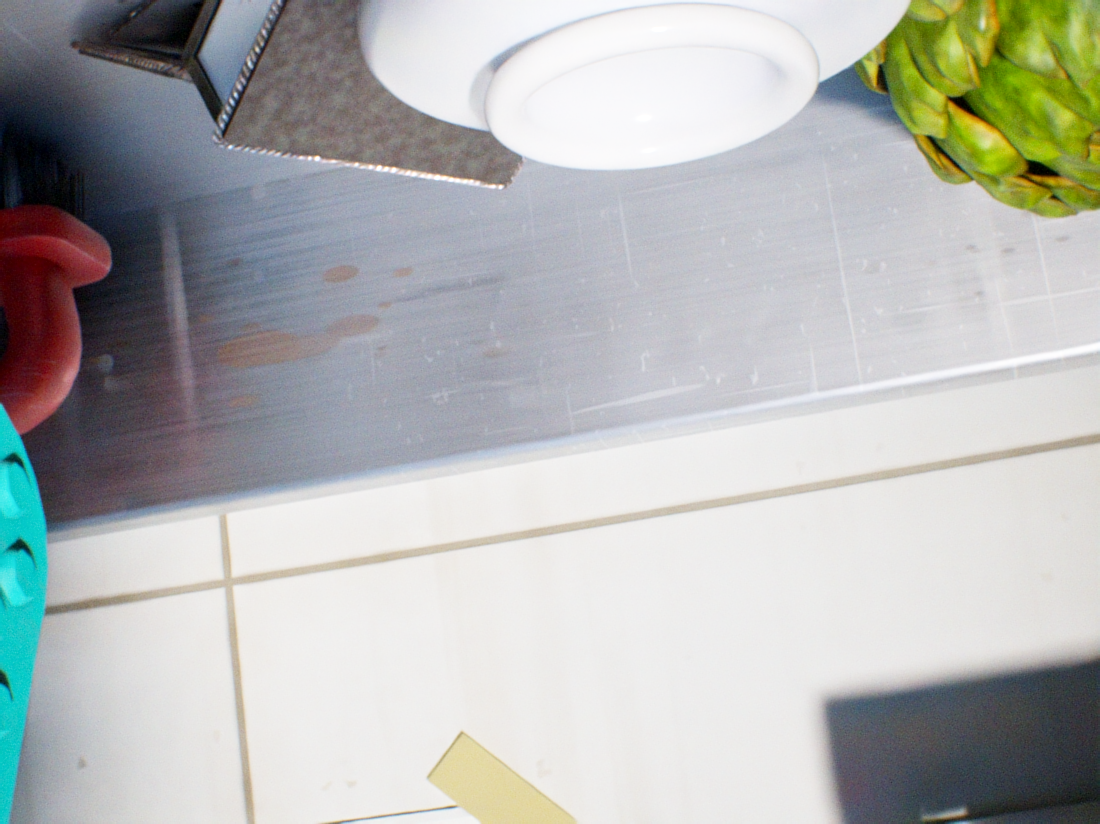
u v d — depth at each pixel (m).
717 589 0.627
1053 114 0.443
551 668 0.632
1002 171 0.461
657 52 0.390
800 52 0.364
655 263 0.632
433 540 0.649
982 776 0.598
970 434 0.622
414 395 0.638
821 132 0.631
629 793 0.618
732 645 0.622
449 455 0.631
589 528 0.640
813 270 0.621
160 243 0.668
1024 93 0.443
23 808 0.656
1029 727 0.598
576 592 0.636
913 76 0.458
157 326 0.662
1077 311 0.602
